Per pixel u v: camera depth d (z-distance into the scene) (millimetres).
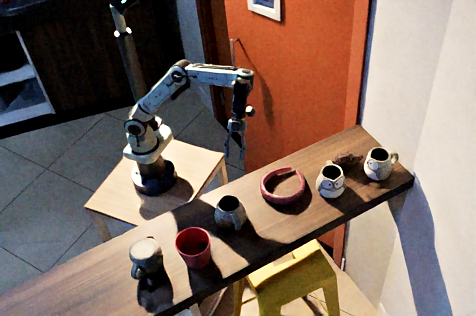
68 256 2812
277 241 1634
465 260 1622
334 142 1896
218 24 2794
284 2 1845
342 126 2147
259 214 1693
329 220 1688
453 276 1734
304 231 1660
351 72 1816
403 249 2100
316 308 2682
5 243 2848
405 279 2171
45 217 2963
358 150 1877
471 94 1330
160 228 1649
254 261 1588
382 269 2398
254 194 1741
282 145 2483
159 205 1887
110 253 1588
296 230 1661
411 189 1863
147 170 1850
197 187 1942
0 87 3444
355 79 1816
